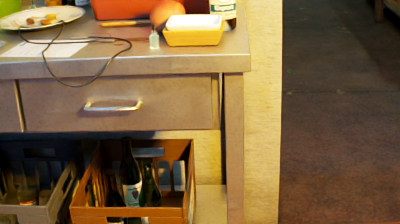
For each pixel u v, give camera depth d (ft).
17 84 3.937
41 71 3.749
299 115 9.601
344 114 9.568
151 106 3.914
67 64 3.721
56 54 3.815
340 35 14.173
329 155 8.221
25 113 3.978
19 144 5.866
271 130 6.094
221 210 5.826
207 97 3.869
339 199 7.101
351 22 15.413
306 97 10.341
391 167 7.785
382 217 6.652
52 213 4.777
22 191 5.532
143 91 3.870
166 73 3.722
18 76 3.770
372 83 10.912
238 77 3.781
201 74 3.802
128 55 3.709
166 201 5.965
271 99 5.946
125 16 4.624
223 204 5.931
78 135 6.218
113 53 3.768
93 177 5.464
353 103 10.002
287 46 13.358
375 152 8.233
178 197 6.032
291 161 8.108
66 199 5.254
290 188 7.421
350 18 15.847
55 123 4.000
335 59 12.359
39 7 5.390
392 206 6.859
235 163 4.050
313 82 11.053
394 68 11.720
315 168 7.884
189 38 3.793
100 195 6.177
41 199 6.054
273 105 5.973
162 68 3.708
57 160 5.924
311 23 15.349
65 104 3.935
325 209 6.908
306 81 11.117
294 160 8.132
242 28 4.231
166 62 3.689
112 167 5.936
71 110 3.952
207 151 6.231
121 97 3.895
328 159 8.109
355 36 14.072
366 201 7.013
